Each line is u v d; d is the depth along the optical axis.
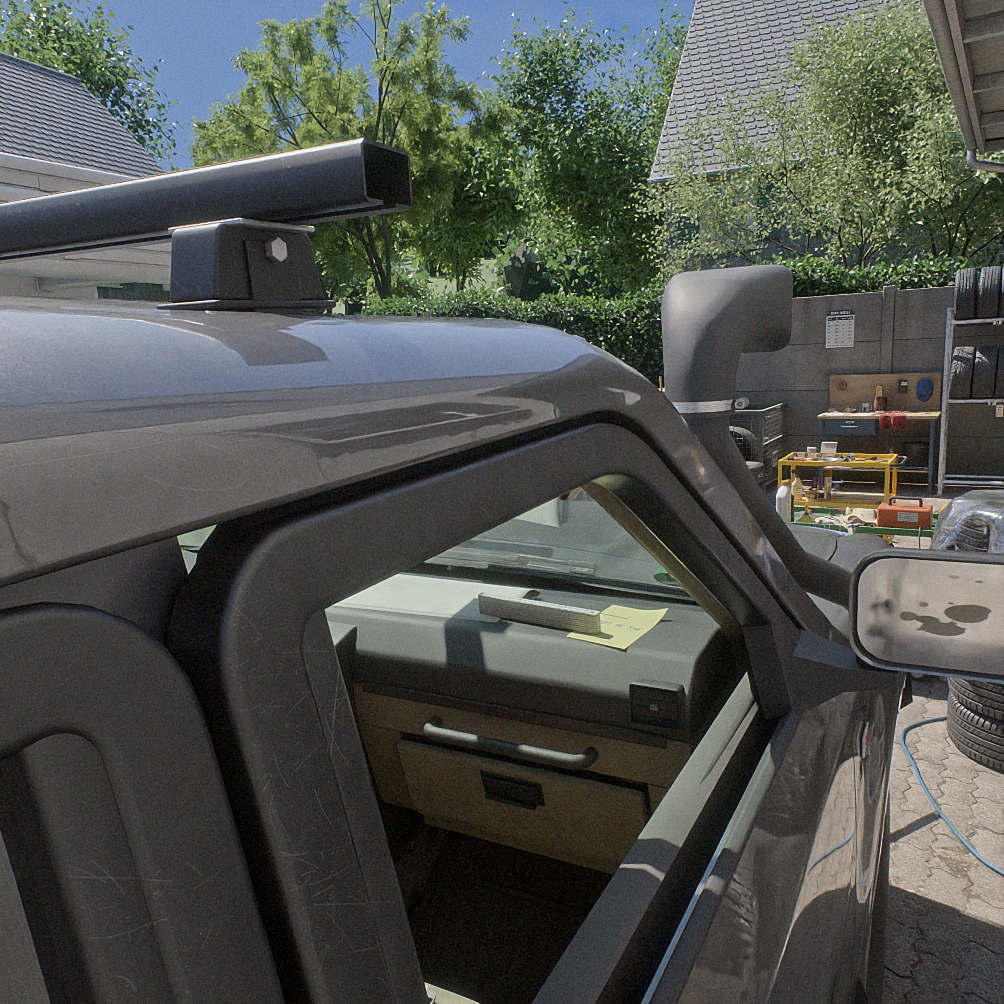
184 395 0.371
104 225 0.626
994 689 3.442
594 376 0.746
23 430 0.305
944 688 4.313
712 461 0.998
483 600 1.464
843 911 1.241
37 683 0.293
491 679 1.357
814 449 7.013
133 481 0.332
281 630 0.387
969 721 3.573
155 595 0.391
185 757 0.337
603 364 0.774
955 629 1.112
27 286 1.707
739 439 9.545
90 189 0.630
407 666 1.434
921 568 1.116
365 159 0.560
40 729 0.292
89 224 0.634
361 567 0.440
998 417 9.334
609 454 0.744
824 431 9.652
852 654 1.220
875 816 1.507
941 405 9.582
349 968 0.390
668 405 0.896
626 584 1.620
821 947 1.051
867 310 9.779
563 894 1.631
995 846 3.013
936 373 9.478
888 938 2.582
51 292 1.748
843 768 1.255
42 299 0.625
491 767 1.385
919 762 3.597
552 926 1.586
